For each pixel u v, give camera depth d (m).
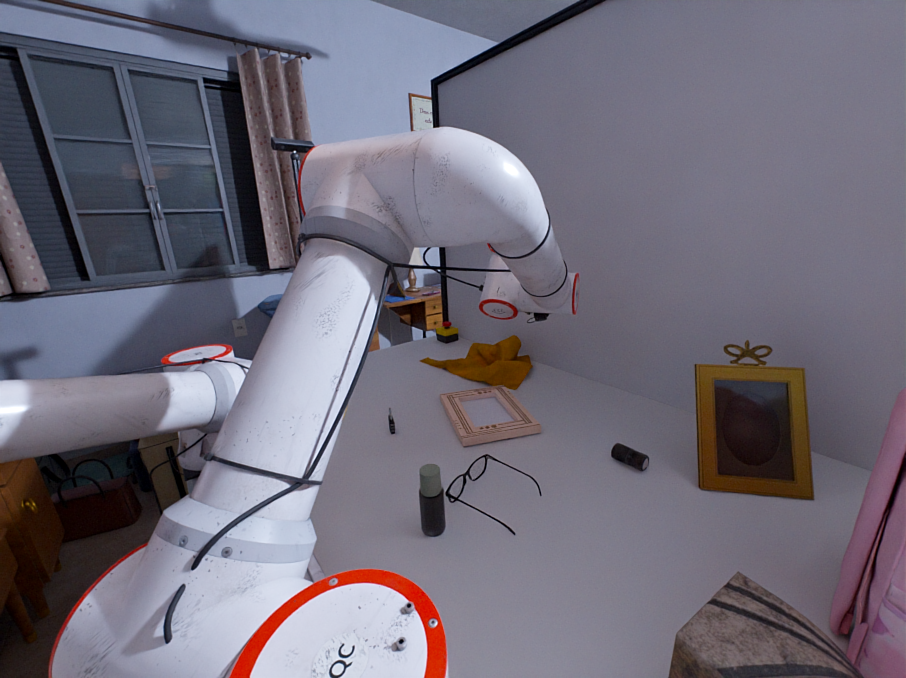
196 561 0.246
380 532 0.629
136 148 2.116
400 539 0.614
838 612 0.436
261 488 0.281
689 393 0.964
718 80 0.787
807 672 0.315
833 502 0.656
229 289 2.505
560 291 0.634
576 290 0.712
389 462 0.813
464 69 1.308
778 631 0.345
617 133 0.967
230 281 2.499
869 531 0.399
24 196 1.964
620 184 0.989
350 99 2.719
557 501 0.683
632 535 0.604
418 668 0.204
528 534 0.614
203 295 2.424
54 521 1.487
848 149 0.666
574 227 1.120
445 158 0.342
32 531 1.301
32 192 1.972
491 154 0.352
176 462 1.829
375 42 2.742
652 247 0.959
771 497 0.673
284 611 0.237
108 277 2.155
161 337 2.337
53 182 2.012
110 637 0.240
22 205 1.961
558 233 1.167
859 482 0.701
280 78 2.297
